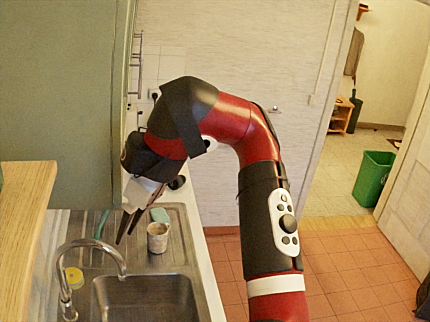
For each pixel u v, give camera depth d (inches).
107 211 59.01
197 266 52.85
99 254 51.57
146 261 52.30
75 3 19.61
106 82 23.49
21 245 15.11
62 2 19.23
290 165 105.76
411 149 111.61
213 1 74.65
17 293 12.80
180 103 21.01
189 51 80.33
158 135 22.22
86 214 58.23
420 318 94.21
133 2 37.41
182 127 21.58
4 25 18.46
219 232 113.57
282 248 21.20
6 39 19.17
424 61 193.91
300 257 21.87
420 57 191.76
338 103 182.65
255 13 78.44
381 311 96.06
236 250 109.42
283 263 20.84
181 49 79.39
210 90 22.03
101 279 48.33
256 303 20.61
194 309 48.03
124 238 55.41
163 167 23.57
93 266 49.40
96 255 51.28
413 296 102.18
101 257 51.17
